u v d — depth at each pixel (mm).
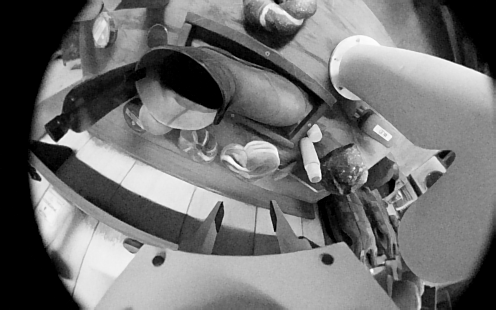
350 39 148
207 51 111
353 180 292
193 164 366
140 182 260
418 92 61
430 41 434
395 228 807
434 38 394
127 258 149
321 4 120
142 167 283
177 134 305
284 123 226
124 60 153
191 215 298
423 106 59
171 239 234
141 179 266
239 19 144
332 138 308
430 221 53
